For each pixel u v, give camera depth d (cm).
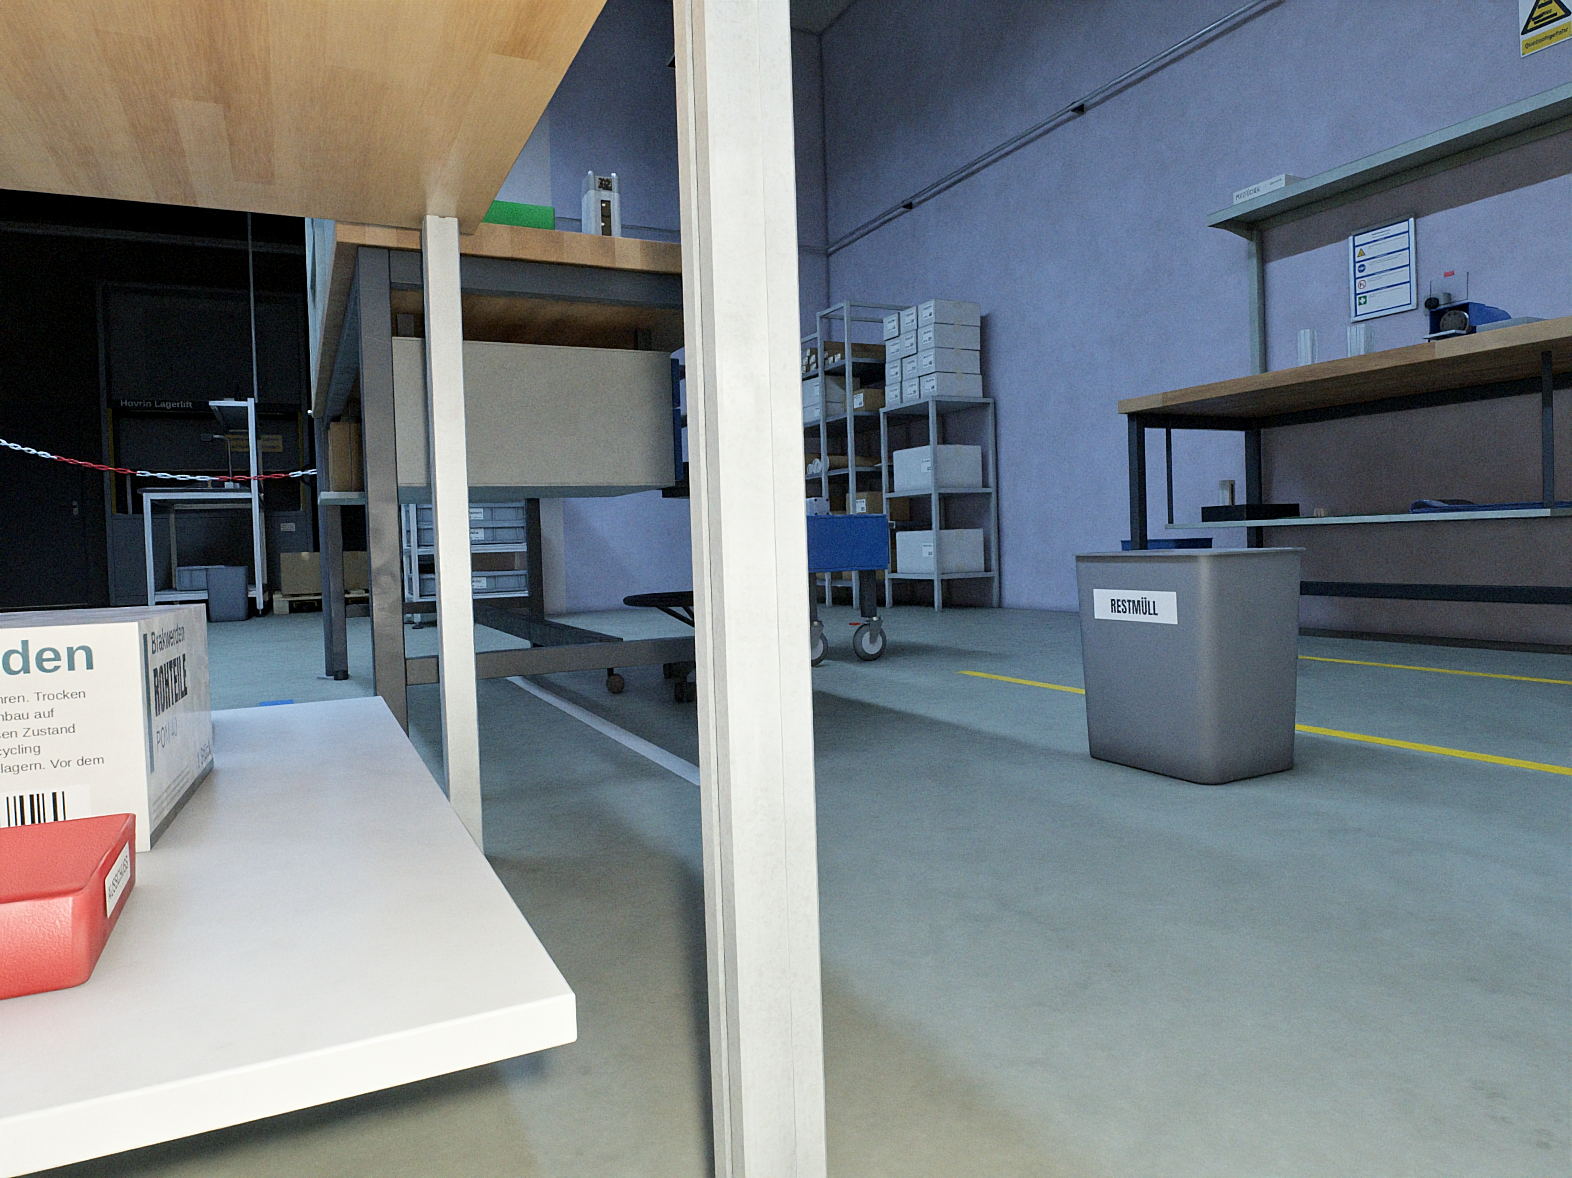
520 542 565.8
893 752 185.5
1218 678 152.1
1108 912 103.4
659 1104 70.3
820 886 114.4
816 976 44.1
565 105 624.7
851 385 570.5
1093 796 149.5
